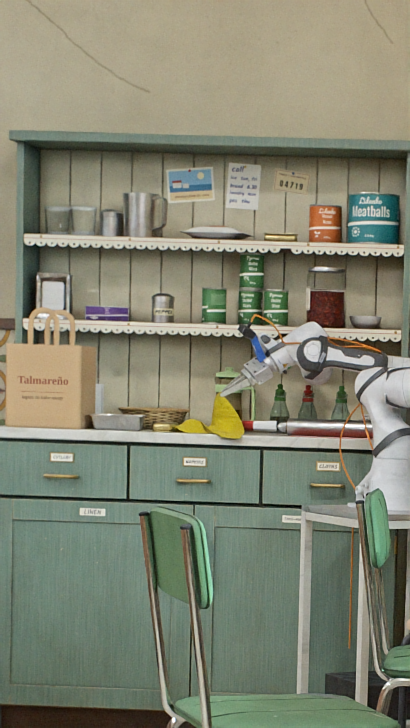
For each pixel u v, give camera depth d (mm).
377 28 6193
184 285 6274
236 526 5884
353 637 5892
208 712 3598
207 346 6285
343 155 6155
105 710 6019
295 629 5901
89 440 5884
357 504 4464
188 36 6234
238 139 6008
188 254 6265
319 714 3733
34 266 6247
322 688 5911
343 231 6227
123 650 5941
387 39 6194
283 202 6232
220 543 5895
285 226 6262
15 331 6128
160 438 5865
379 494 4627
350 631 5834
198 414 6305
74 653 5952
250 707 3786
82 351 5913
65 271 6296
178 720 3938
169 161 6245
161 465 5884
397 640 6022
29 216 6168
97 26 6251
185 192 6249
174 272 6273
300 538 5878
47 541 5930
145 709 5948
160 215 6261
